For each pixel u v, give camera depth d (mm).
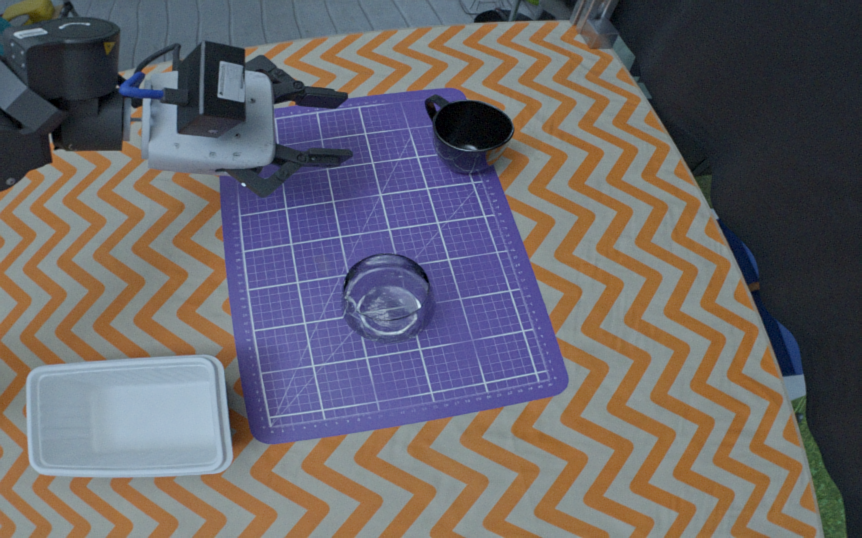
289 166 391
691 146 1291
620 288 492
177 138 331
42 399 356
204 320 459
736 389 455
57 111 259
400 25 1726
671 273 502
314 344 454
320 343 454
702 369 462
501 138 502
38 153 272
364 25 1719
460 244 500
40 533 361
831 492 1123
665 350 468
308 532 388
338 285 477
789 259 457
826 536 1068
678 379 457
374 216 508
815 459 1165
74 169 519
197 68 280
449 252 496
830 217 394
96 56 258
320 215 506
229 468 406
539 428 435
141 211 501
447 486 411
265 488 401
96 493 385
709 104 511
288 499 399
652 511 405
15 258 472
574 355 463
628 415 442
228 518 388
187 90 288
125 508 382
